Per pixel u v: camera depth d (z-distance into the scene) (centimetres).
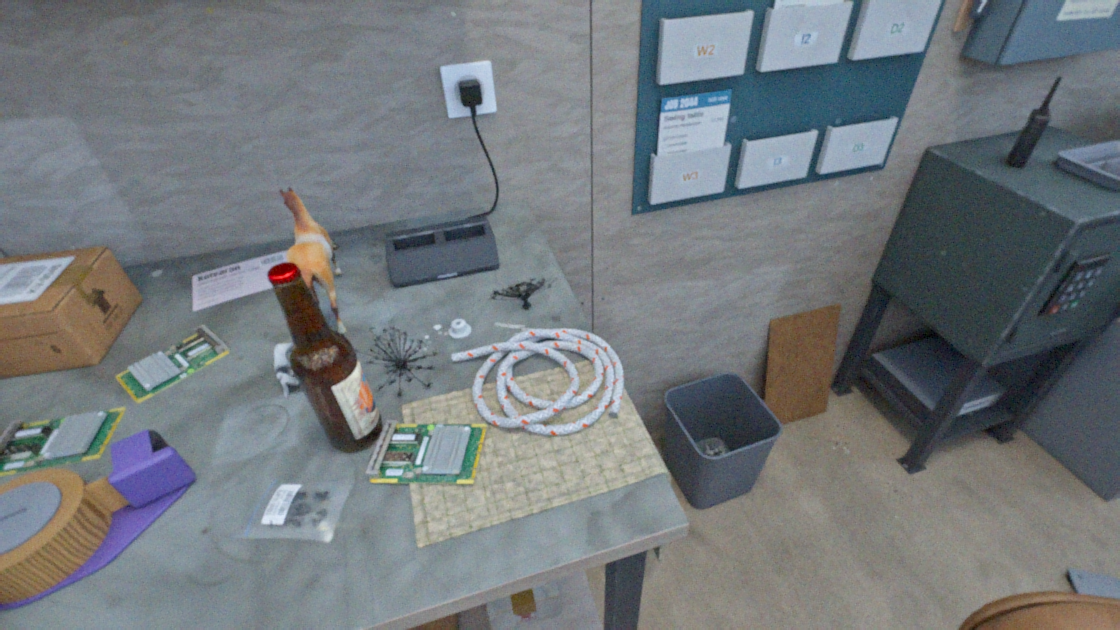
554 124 98.9
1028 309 117.5
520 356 70.0
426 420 63.6
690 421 160.3
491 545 52.1
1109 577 132.4
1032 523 145.7
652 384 155.8
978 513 148.2
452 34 84.9
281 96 83.0
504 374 66.7
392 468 58.5
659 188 111.7
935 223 132.2
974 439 167.0
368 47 82.5
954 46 115.2
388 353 67.9
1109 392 143.3
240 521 54.6
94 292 73.8
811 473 159.1
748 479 147.7
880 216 141.2
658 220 119.8
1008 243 116.2
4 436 62.2
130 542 52.9
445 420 63.5
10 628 47.3
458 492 56.2
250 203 91.3
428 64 86.5
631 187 112.4
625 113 101.8
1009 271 117.3
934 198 131.1
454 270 85.1
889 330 176.5
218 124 82.7
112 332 76.0
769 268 140.5
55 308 67.0
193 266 90.6
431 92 89.2
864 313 163.0
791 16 97.4
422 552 51.7
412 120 91.0
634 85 99.0
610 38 92.5
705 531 146.1
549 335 72.9
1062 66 128.1
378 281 86.0
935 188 130.2
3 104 73.6
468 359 71.9
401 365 68.6
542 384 67.6
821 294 153.9
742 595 133.2
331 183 93.3
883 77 113.7
